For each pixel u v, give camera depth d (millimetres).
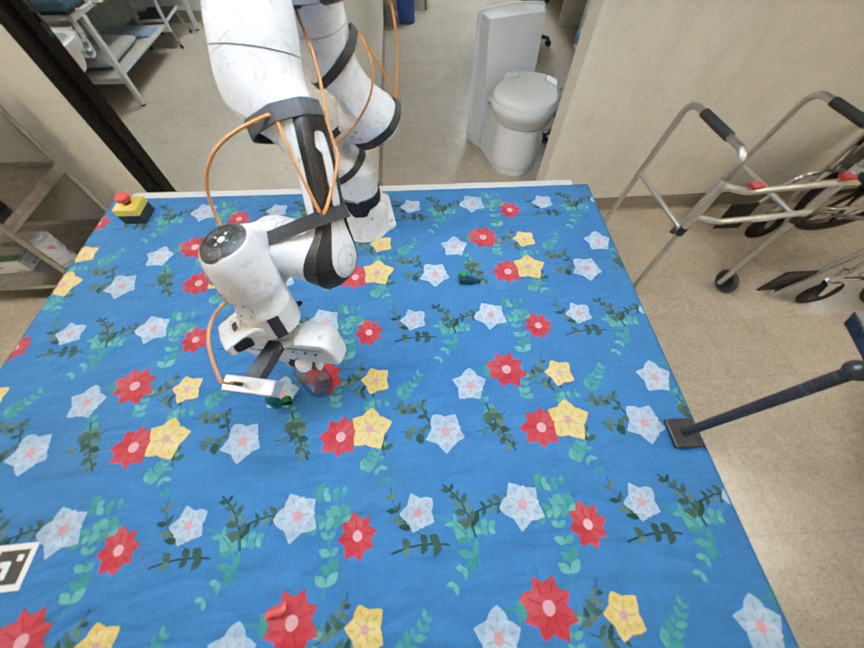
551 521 649
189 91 3046
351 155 851
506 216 1090
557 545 629
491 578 604
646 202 2175
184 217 1094
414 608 583
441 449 718
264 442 727
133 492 679
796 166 2018
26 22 1302
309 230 498
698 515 653
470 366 817
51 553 629
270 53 415
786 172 2050
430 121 2778
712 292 1863
